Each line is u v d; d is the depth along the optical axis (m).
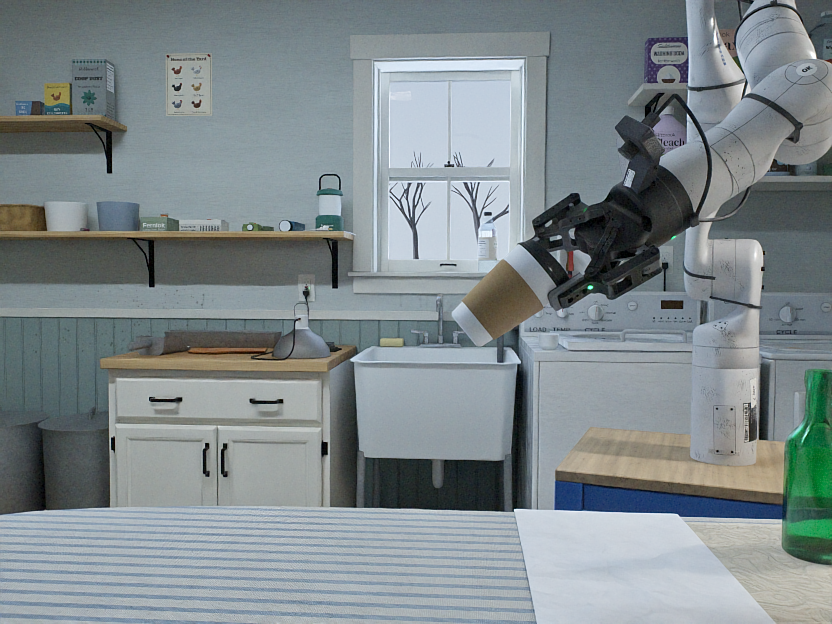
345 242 3.032
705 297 1.083
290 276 3.054
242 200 3.056
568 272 2.924
